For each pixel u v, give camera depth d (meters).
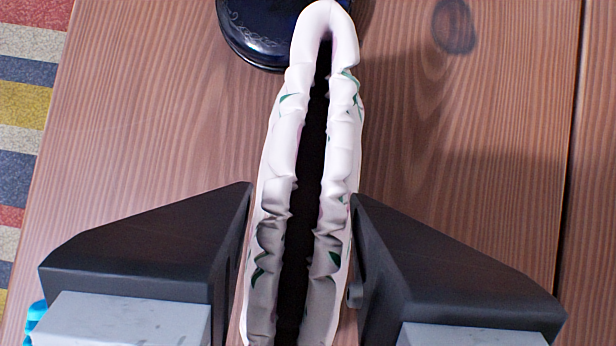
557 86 0.203
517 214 0.197
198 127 0.202
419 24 0.207
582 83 0.203
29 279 0.196
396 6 0.208
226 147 0.201
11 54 1.061
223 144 0.201
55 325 0.052
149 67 0.206
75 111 0.204
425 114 0.202
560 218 0.197
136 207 0.199
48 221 0.199
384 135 0.202
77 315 0.054
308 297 0.099
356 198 0.112
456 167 0.200
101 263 0.058
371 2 0.209
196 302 0.058
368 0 0.209
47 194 0.200
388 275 0.069
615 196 0.197
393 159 0.200
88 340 0.051
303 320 0.101
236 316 0.193
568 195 0.199
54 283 0.057
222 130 0.202
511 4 0.208
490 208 0.197
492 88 0.203
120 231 0.069
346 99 0.100
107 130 0.203
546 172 0.199
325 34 0.112
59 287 0.057
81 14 0.209
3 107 1.047
